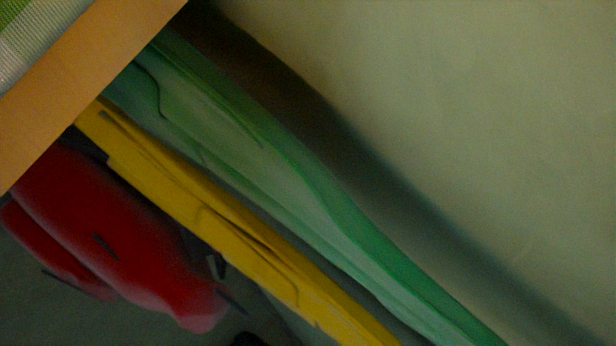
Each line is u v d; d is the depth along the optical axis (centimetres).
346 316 145.6
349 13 78.1
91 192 203.0
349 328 152.0
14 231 209.4
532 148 73.3
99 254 201.2
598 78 58.4
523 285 102.8
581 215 76.8
